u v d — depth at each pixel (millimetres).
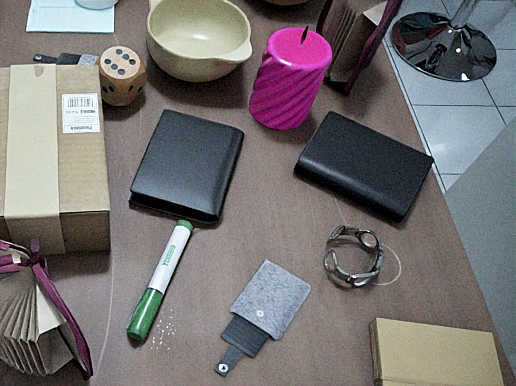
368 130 585
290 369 463
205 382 453
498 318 921
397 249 532
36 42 668
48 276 375
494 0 2018
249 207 551
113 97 595
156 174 540
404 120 626
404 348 463
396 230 544
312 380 458
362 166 558
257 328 476
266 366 463
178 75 608
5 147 487
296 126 610
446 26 1790
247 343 470
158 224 535
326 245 531
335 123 589
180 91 635
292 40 552
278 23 710
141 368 457
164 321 481
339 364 467
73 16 694
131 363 459
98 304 487
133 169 570
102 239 496
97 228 478
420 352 462
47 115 509
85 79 538
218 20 655
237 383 454
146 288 497
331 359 469
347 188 548
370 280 503
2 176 470
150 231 530
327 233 538
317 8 730
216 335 476
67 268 504
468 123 1670
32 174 471
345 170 554
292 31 561
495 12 1979
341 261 522
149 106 619
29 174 471
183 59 584
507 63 1830
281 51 544
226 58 579
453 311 499
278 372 461
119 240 523
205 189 533
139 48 671
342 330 484
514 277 873
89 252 515
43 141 491
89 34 681
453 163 1581
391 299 503
